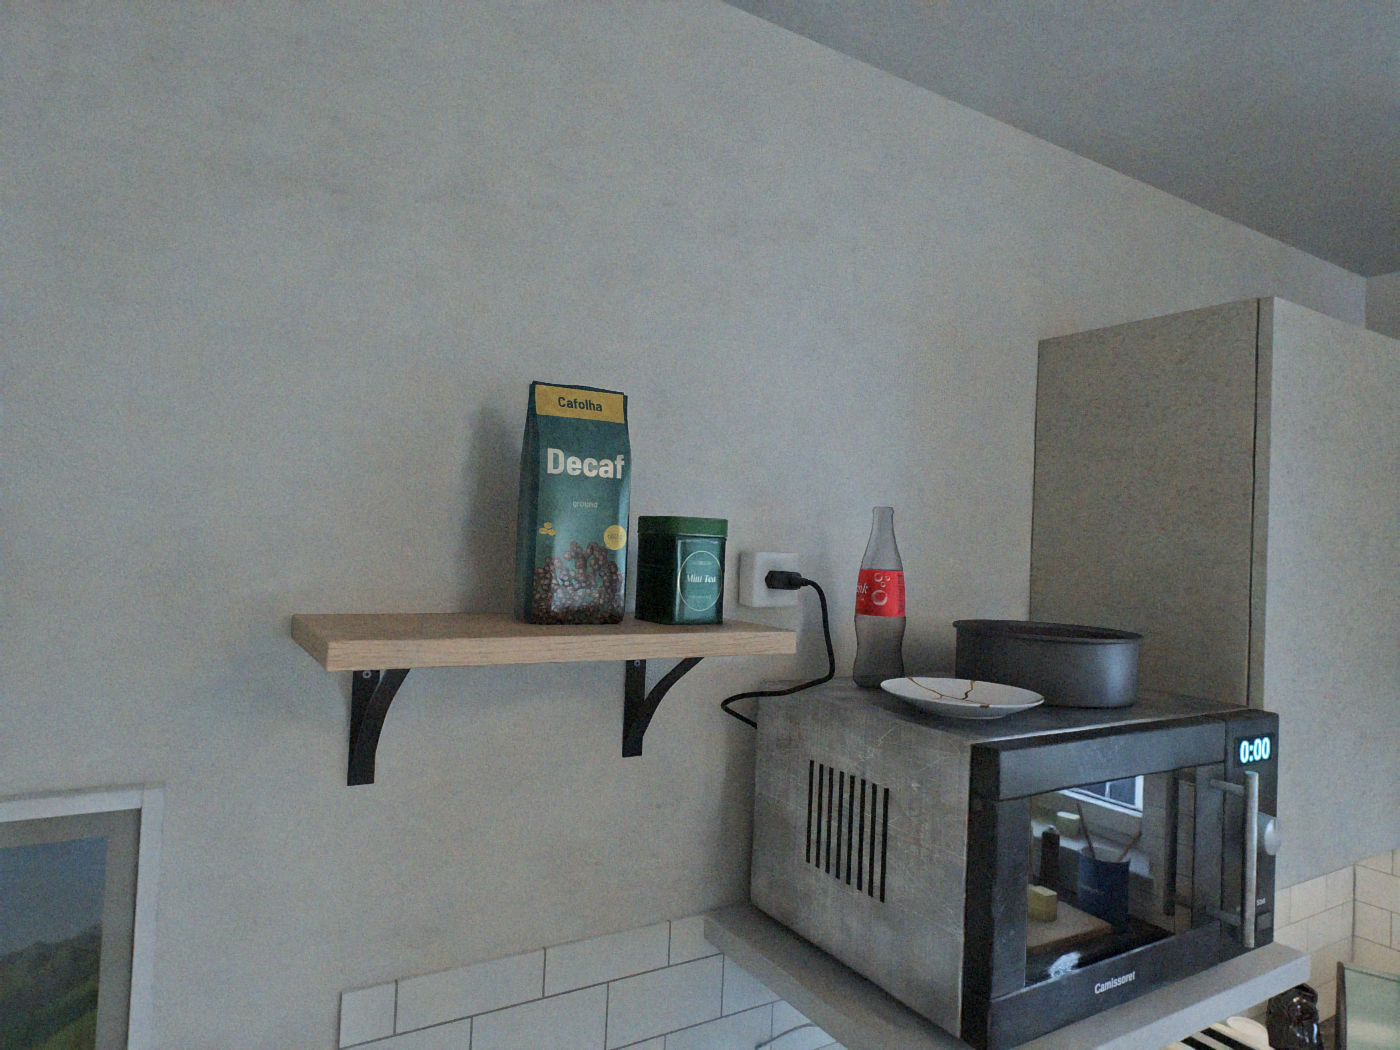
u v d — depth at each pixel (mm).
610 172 957
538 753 913
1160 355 1168
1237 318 1086
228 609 763
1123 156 1386
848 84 1136
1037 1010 753
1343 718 1146
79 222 707
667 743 994
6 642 683
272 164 781
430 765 854
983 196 1271
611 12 957
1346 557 1150
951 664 1236
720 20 1032
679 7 1002
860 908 857
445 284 862
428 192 854
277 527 783
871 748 856
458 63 869
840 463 1129
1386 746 1213
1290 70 1124
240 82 768
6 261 683
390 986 827
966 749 757
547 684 918
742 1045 1038
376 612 828
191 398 749
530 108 908
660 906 989
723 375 1034
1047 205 1347
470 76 875
